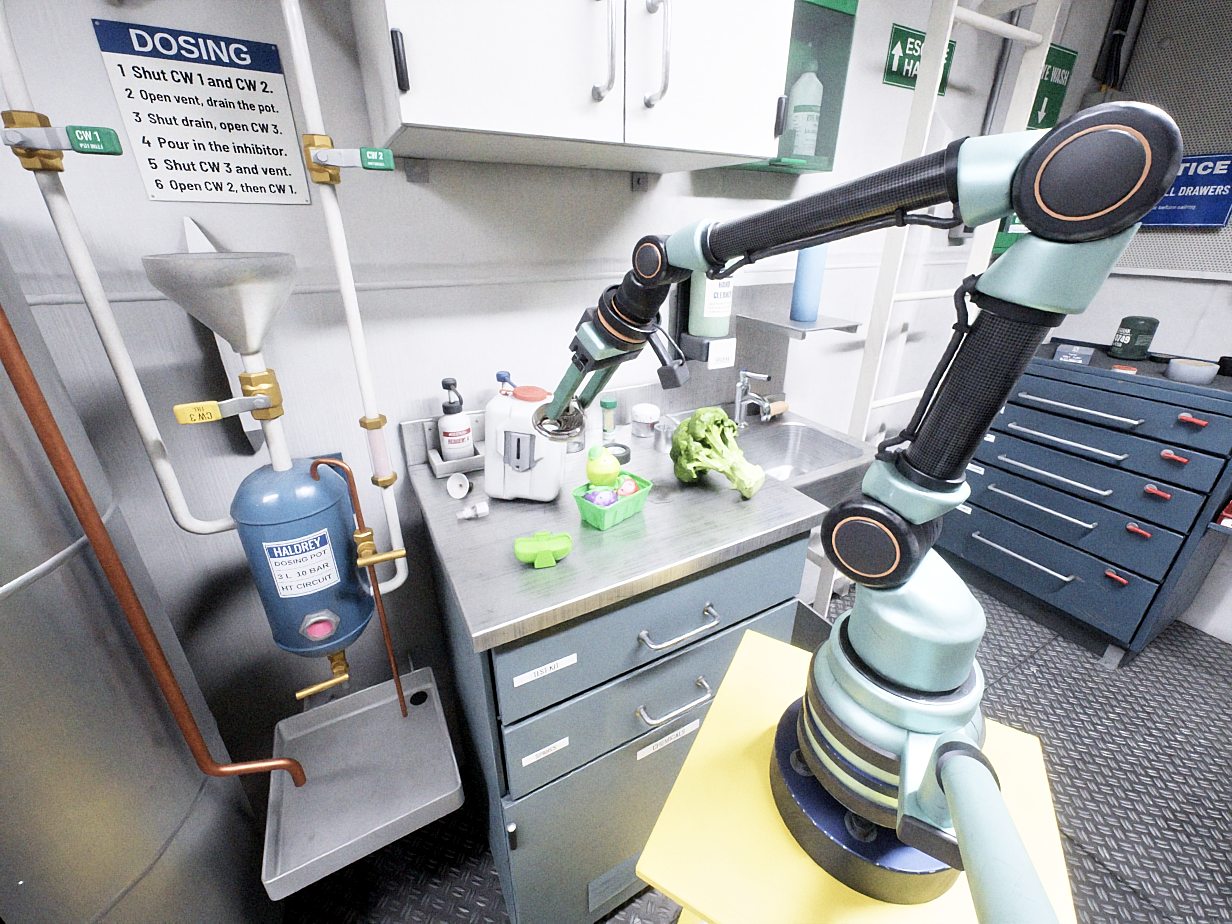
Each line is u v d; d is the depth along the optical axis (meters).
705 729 0.566
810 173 1.173
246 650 0.961
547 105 0.600
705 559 0.732
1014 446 1.769
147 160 0.674
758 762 0.531
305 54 0.527
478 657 0.643
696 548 0.739
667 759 0.897
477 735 0.861
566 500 0.863
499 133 0.597
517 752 0.702
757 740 0.554
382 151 0.553
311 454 0.898
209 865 0.695
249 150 0.719
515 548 0.687
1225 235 1.592
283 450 0.644
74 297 0.685
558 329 1.045
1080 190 0.256
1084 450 1.599
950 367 0.339
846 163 1.265
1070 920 0.413
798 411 1.505
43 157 0.462
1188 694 1.574
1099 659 1.698
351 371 0.883
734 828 0.473
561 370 1.081
